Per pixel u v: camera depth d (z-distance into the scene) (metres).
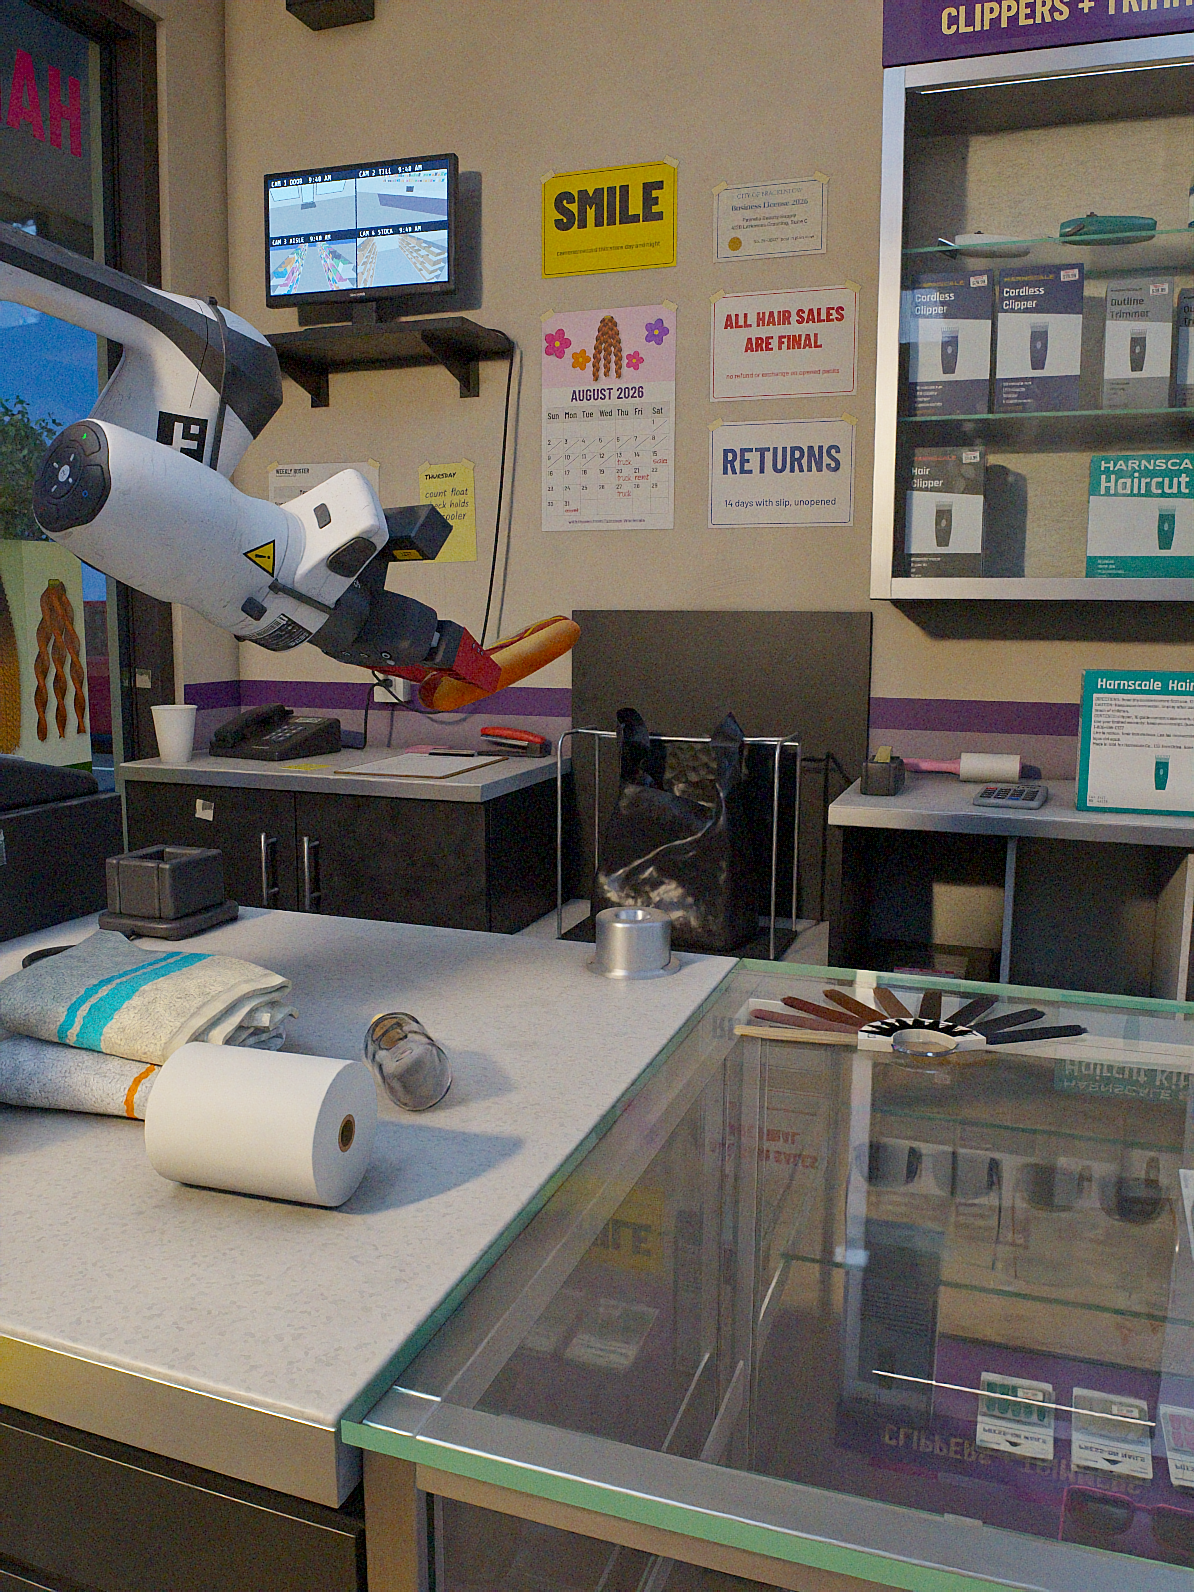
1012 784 2.007
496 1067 0.755
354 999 0.886
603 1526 0.404
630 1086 0.731
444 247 2.348
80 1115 0.676
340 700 2.709
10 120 2.180
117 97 2.423
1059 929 2.235
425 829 2.188
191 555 0.722
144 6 2.360
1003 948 1.891
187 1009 0.689
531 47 2.370
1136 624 2.134
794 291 2.259
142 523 0.697
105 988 0.704
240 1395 0.437
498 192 2.432
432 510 0.824
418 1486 0.429
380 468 2.602
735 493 2.347
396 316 2.544
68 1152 0.629
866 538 2.275
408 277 2.376
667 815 2.163
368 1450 0.434
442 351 2.382
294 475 2.674
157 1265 0.521
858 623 2.289
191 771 2.323
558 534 2.483
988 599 1.961
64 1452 0.490
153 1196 0.583
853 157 2.193
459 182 2.458
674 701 2.432
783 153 2.234
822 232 2.228
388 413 2.579
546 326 2.433
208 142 2.573
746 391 2.314
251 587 0.756
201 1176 0.570
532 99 2.383
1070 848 2.210
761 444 2.318
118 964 0.746
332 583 0.783
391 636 0.833
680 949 2.140
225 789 2.327
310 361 2.558
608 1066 0.758
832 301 2.238
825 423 2.272
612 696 2.476
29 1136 0.648
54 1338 0.467
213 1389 0.441
